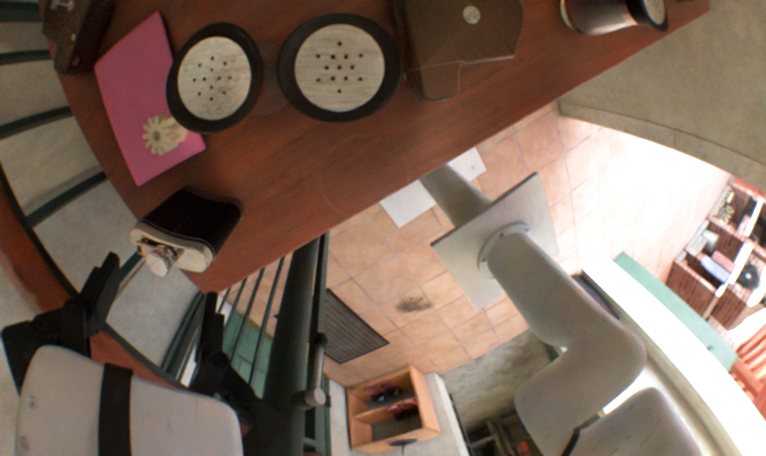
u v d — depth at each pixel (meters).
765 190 0.195
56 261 0.430
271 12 0.169
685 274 1.862
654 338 0.873
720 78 0.258
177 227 0.159
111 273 0.090
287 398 0.274
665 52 0.402
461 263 0.446
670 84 0.442
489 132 0.236
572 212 1.341
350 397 1.613
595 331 0.216
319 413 0.348
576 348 0.227
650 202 1.489
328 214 0.246
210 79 0.097
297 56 0.100
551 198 1.272
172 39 0.159
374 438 1.452
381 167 0.235
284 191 0.231
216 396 0.807
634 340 0.179
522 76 0.218
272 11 0.169
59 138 0.377
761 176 0.204
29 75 0.151
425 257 1.285
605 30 0.162
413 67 0.172
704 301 1.521
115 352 0.134
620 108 0.707
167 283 0.930
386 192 0.245
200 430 0.061
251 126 0.204
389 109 0.216
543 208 0.429
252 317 1.302
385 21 0.187
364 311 1.378
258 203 0.231
